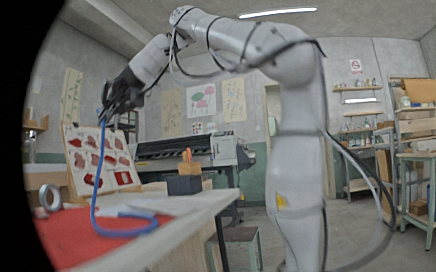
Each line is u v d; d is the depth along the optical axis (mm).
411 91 1628
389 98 3639
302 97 354
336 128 3731
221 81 3980
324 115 318
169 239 347
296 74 301
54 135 1787
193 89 4034
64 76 1916
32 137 580
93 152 721
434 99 1598
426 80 1614
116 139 920
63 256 172
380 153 2088
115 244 264
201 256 1032
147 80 422
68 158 562
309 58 293
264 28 301
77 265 164
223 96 3962
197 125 3993
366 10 2806
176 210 527
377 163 2203
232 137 2410
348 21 3201
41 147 1540
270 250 1884
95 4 1542
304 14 3033
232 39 339
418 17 2708
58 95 1838
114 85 417
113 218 422
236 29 334
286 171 310
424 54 3535
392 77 3639
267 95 7024
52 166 711
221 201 681
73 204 556
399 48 3638
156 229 371
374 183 3403
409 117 4570
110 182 759
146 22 2580
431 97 1595
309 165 312
